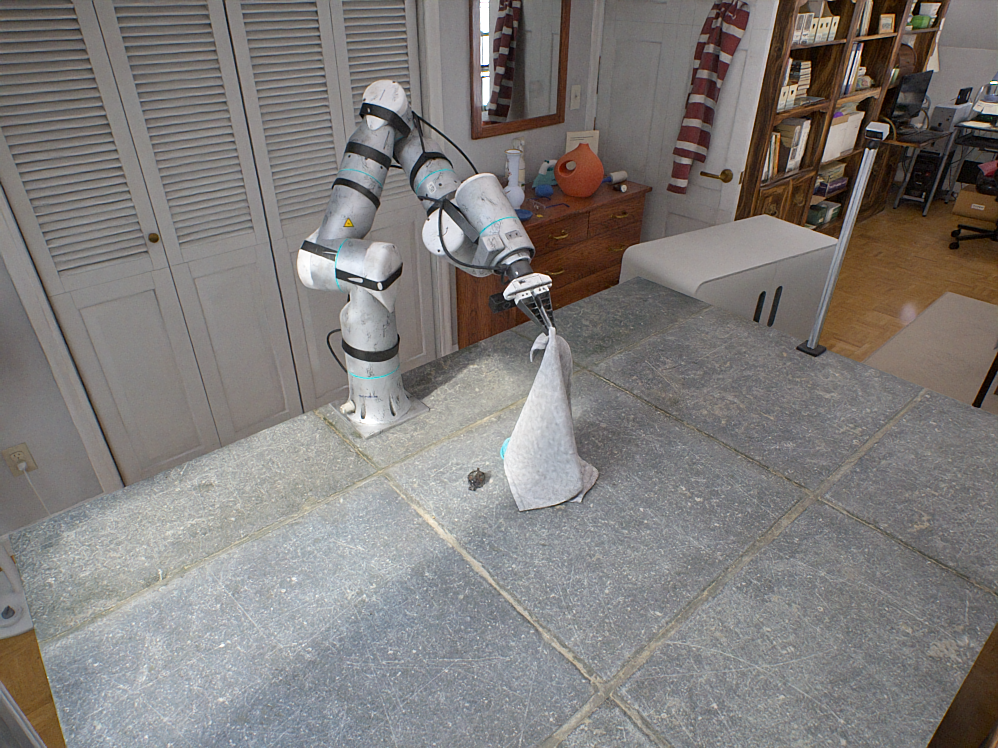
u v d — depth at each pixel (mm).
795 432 1498
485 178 1279
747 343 1860
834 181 4769
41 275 2003
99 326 2177
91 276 2099
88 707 931
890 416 1554
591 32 3115
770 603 1090
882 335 3625
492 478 1358
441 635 1035
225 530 1228
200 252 2306
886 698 947
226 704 936
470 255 1340
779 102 3682
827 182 4728
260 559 1168
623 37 3076
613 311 2033
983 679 1854
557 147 3272
